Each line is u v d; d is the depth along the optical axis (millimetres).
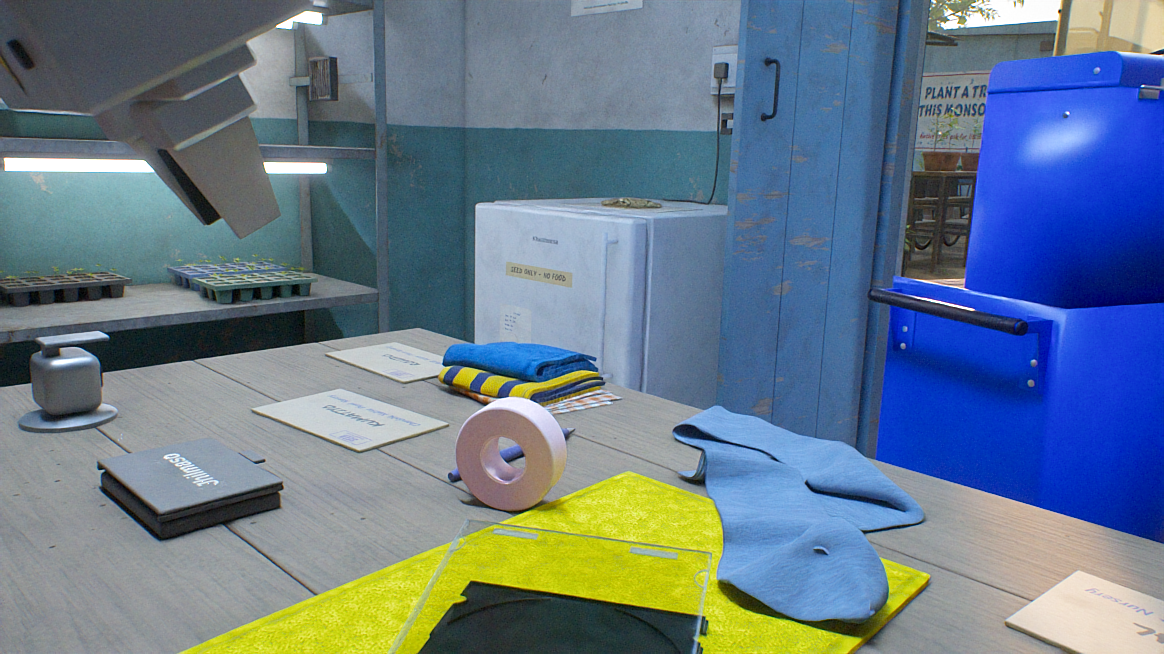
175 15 178
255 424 716
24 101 228
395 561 489
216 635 413
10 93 240
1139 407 1324
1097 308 1243
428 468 630
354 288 2537
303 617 422
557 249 2026
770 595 438
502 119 3046
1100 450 1305
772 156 1847
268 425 714
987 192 1388
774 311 1937
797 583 442
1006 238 1360
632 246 1864
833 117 1943
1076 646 423
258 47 2629
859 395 2185
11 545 498
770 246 1892
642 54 2566
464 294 3318
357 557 493
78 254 2379
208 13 182
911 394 1491
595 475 627
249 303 2257
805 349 2026
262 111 2667
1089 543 544
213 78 186
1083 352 1249
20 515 536
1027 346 1278
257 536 516
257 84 2644
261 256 2735
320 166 2448
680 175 2516
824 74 1900
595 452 674
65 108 185
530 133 2951
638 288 1895
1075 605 461
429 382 859
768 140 1832
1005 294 1367
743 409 1931
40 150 1859
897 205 2143
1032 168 1314
